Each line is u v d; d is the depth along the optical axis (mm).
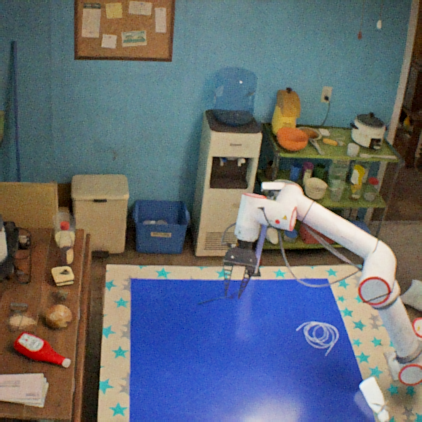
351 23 2872
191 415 1610
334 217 1626
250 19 2894
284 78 3097
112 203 3215
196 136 3325
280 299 2087
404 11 2792
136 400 1666
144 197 3576
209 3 2847
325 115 3230
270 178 3304
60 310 1900
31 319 1936
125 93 3164
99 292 3139
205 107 3214
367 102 3168
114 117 3252
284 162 3427
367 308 2018
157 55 3021
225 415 1605
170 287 2154
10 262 2141
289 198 1639
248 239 1651
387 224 3764
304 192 3204
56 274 2099
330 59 3014
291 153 2910
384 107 3183
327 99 3119
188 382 1733
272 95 3162
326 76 3079
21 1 2834
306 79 3096
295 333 1920
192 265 3366
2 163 3426
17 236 2287
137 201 3537
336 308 2028
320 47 2973
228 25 2919
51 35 2955
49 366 1745
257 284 2169
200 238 3341
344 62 3020
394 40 2912
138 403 1655
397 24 2848
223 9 2865
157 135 3321
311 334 1911
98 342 2798
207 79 3112
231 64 3055
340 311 2013
